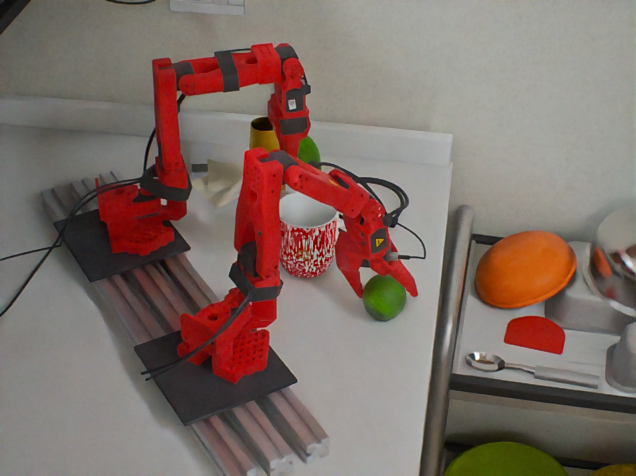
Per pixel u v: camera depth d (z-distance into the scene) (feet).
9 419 4.122
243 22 5.427
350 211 4.209
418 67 5.436
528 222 5.887
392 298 4.530
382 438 4.116
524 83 5.399
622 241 5.193
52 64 5.728
